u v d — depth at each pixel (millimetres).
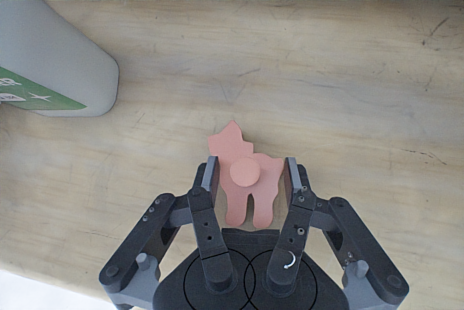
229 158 203
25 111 269
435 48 215
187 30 253
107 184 244
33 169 258
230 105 235
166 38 255
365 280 117
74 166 252
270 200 194
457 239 194
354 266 123
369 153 212
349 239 129
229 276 104
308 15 236
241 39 243
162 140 241
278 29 238
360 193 208
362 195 208
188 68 247
